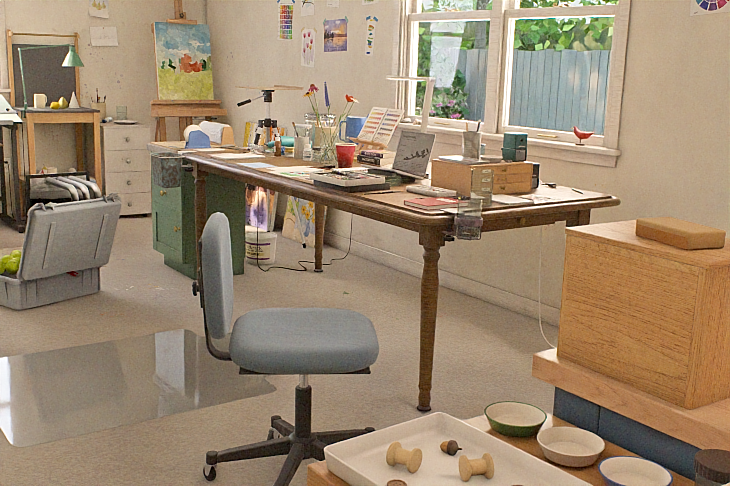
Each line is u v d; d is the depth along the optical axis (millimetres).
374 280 4978
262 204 6369
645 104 3663
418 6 4974
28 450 2728
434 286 3010
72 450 2738
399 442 1160
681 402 1121
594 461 1122
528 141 4186
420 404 3118
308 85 5902
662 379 1144
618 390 1185
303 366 2275
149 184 6640
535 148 4197
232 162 4068
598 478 1090
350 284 4872
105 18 6657
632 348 1182
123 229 6199
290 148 4342
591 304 1238
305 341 2386
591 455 1106
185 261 4803
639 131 3702
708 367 1117
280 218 6395
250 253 5254
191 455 2729
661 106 3599
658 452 1152
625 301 1185
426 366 3078
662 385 1145
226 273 2499
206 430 2914
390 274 5130
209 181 4789
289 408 3119
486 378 3478
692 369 1102
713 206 3445
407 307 4450
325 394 3260
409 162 3652
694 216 3521
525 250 4339
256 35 6444
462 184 3247
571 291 1269
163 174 4313
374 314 4309
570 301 1272
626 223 1317
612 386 1193
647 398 1149
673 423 1115
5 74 6308
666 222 1196
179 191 4724
